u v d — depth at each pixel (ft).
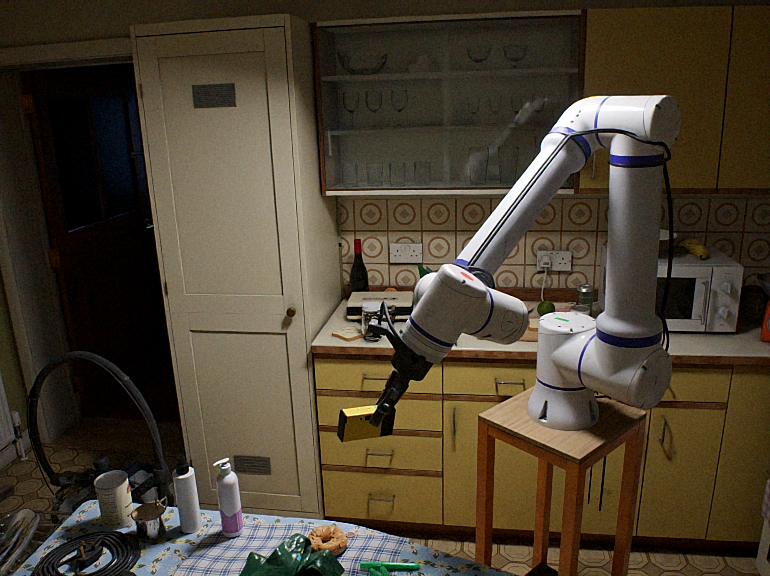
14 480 10.267
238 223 7.726
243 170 7.521
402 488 8.357
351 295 8.805
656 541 8.263
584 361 5.236
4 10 9.236
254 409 8.463
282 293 7.906
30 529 4.536
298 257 7.706
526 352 7.458
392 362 3.967
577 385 5.509
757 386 7.215
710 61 7.064
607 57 7.230
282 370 8.223
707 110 7.221
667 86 7.216
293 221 7.582
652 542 8.276
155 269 14.897
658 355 4.926
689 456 7.599
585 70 7.310
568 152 4.674
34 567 4.143
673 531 7.931
